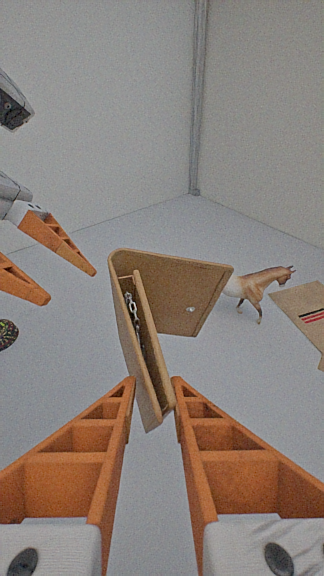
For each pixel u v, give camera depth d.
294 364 0.431
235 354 0.454
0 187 0.156
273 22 0.561
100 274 0.669
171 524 0.286
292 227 0.747
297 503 0.053
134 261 0.145
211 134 0.864
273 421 0.363
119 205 0.921
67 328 0.528
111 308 0.566
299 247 0.711
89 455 0.058
